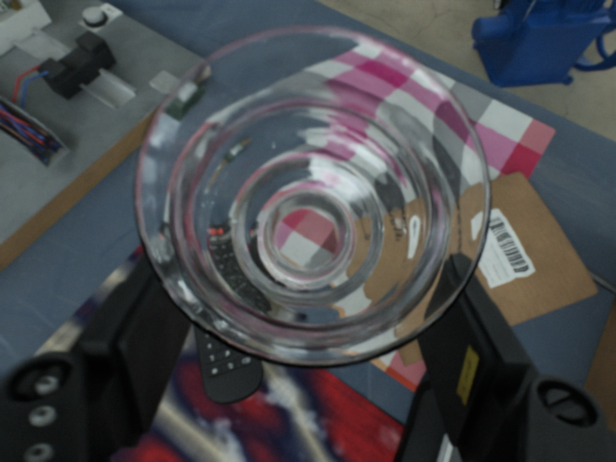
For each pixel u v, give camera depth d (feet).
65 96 1.424
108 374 0.238
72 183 1.307
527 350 1.186
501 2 4.842
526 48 4.876
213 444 1.056
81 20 1.635
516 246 1.290
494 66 5.405
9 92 1.457
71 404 0.199
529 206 1.346
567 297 1.231
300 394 1.115
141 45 1.579
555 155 1.505
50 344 1.159
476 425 0.264
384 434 1.075
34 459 0.171
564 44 4.892
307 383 1.128
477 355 0.254
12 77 1.490
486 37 4.933
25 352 1.153
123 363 0.240
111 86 1.476
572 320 1.229
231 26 1.782
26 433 0.185
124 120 1.411
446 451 1.008
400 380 1.138
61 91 1.401
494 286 1.250
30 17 1.546
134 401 0.258
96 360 0.233
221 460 1.041
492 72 5.446
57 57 1.535
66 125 1.396
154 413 0.292
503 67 5.199
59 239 1.311
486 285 1.251
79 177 1.319
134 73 1.512
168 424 1.075
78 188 1.340
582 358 1.179
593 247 1.340
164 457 1.041
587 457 0.192
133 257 1.283
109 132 1.387
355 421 1.088
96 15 1.591
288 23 1.799
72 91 1.436
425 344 0.357
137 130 1.428
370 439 1.069
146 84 1.489
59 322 1.193
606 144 1.534
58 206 1.309
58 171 1.312
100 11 1.603
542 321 1.225
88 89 1.439
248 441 1.061
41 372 0.221
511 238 1.300
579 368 1.167
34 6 1.538
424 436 1.069
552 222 1.318
